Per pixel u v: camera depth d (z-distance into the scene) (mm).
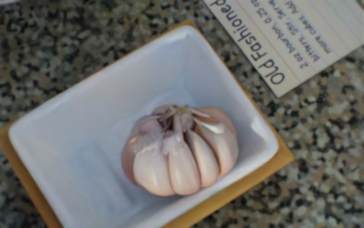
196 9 552
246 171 461
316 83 533
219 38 544
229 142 449
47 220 462
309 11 550
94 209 479
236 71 535
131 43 542
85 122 489
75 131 489
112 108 494
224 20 547
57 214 451
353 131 521
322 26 546
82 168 488
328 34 544
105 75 480
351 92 530
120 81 486
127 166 457
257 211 502
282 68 535
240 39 542
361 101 528
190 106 461
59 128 481
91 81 478
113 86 485
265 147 466
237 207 503
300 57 538
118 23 548
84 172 487
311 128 522
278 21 547
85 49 541
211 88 489
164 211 451
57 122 478
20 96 529
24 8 501
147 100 503
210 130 447
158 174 441
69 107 477
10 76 534
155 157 440
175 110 460
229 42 543
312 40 542
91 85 478
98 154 489
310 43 541
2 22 548
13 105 527
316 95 530
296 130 521
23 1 495
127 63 483
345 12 550
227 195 468
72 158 490
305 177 510
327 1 552
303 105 527
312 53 539
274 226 499
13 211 502
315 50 539
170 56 494
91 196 482
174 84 506
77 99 477
